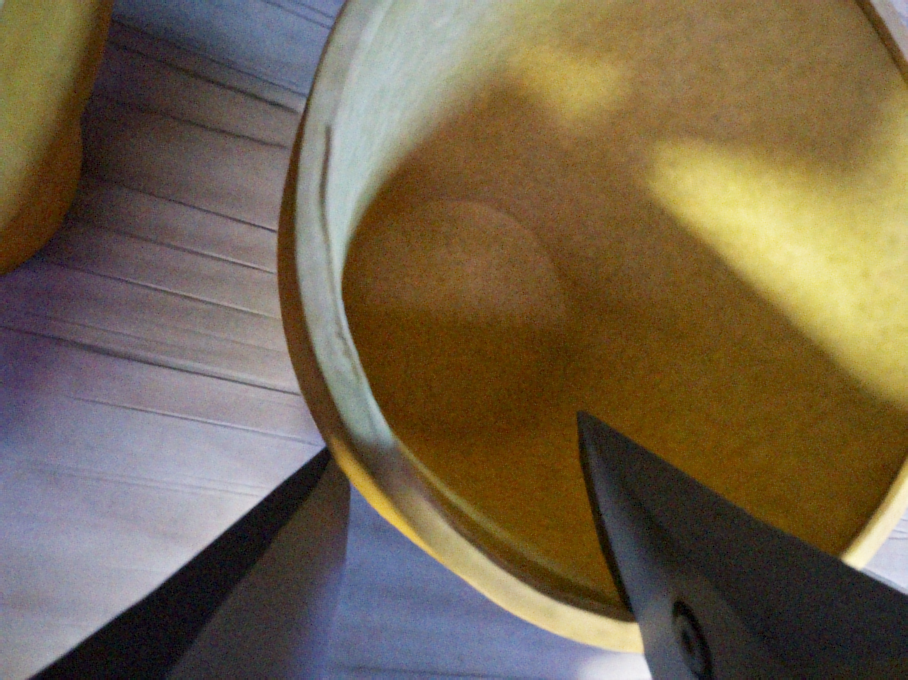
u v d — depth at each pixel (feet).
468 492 0.395
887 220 0.390
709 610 0.188
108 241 0.511
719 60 0.406
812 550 0.191
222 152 0.547
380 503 0.268
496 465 0.519
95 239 0.508
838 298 0.417
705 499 0.227
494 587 0.243
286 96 0.569
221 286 0.542
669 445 0.470
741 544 0.198
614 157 0.511
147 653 0.188
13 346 0.484
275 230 0.561
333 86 0.231
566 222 0.601
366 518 0.580
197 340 0.533
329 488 0.306
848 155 0.396
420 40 0.318
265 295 0.555
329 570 0.294
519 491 0.451
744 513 0.215
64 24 0.235
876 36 0.351
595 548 0.355
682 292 0.527
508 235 0.634
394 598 0.587
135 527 0.510
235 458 0.540
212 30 0.548
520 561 0.279
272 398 0.554
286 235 0.257
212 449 0.534
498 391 0.623
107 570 0.501
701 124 0.449
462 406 0.608
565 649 0.651
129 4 0.524
